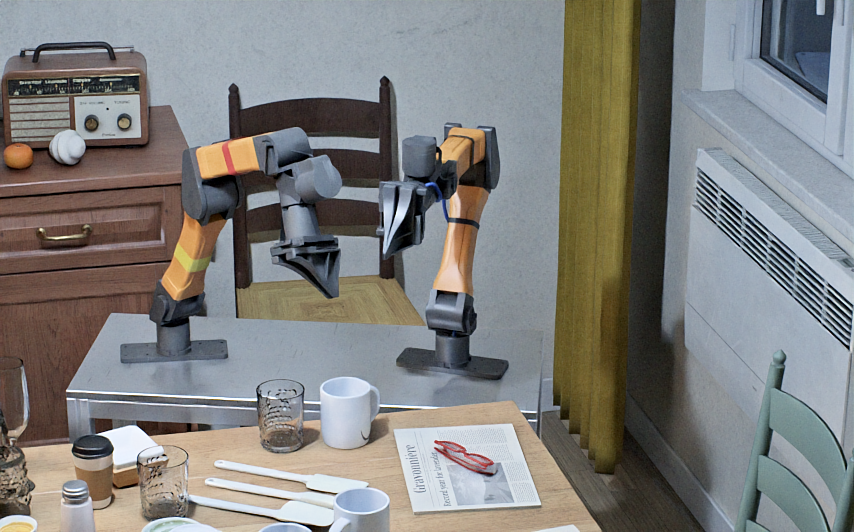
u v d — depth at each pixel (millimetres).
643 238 4972
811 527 3213
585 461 5002
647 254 4953
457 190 3744
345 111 4801
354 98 4851
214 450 3374
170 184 4310
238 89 4729
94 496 3161
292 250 3350
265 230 4829
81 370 3755
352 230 4966
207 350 3822
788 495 3305
